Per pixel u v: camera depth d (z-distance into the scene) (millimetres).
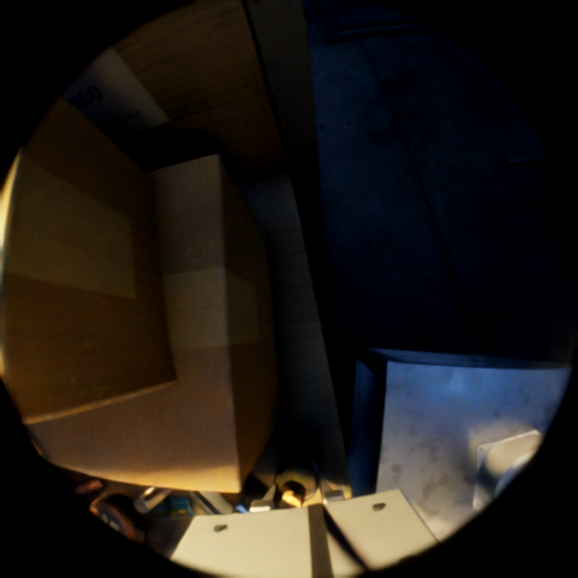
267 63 191
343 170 1254
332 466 264
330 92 1355
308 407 279
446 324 1054
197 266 166
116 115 207
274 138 280
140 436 151
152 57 167
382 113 1281
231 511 225
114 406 157
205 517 151
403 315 1089
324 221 1221
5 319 66
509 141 1146
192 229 171
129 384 114
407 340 1068
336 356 1102
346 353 1098
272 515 148
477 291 1055
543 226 1049
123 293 126
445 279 1087
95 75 164
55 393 78
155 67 175
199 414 148
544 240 1038
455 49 1298
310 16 1418
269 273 311
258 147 289
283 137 278
